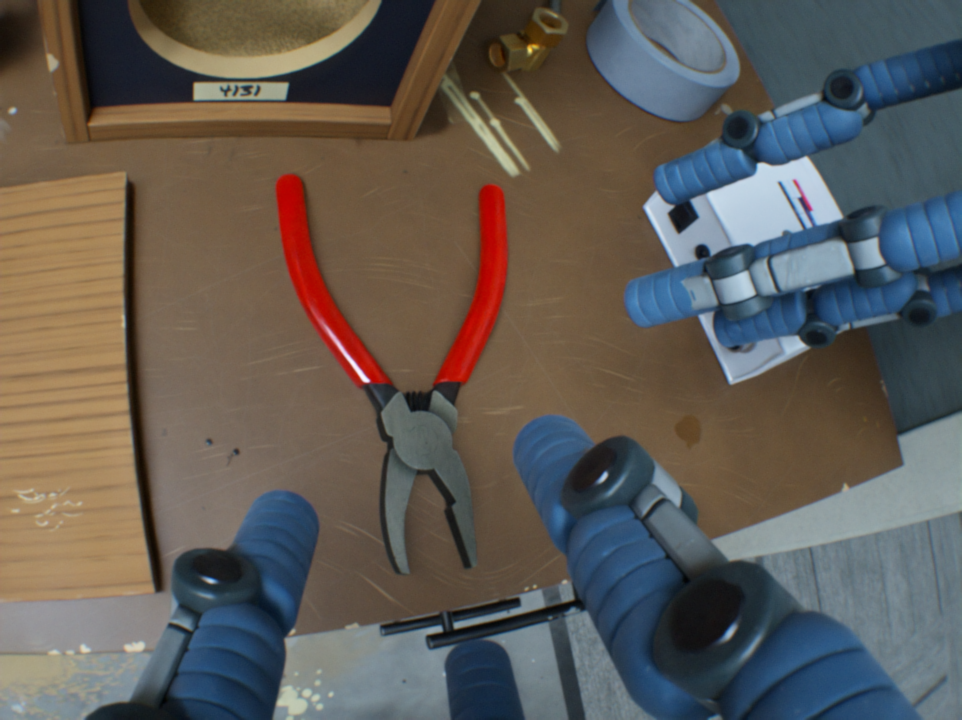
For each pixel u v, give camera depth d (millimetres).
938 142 394
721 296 176
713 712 62
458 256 355
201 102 317
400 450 295
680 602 65
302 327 313
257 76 310
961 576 1627
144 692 70
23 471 231
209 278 306
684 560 75
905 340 452
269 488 283
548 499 109
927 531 1619
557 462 115
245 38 340
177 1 335
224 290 306
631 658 67
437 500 307
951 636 1534
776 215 377
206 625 88
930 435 419
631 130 436
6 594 211
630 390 362
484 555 305
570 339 360
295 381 304
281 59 315
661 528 84
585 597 85
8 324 248
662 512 86
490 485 318
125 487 247
